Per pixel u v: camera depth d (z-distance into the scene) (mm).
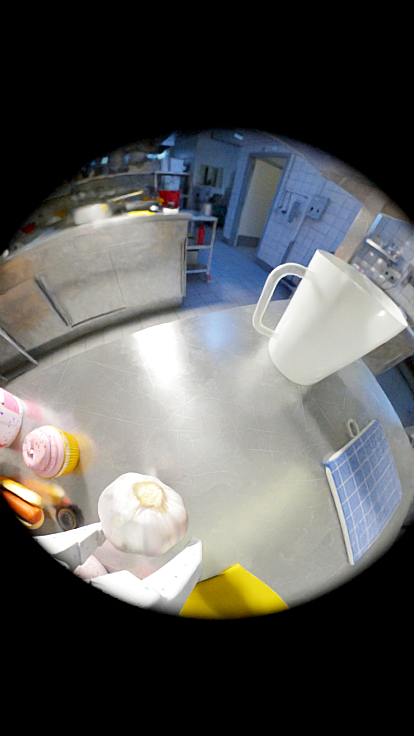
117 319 1320
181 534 56
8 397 107
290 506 143
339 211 1035
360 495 143
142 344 222
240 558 106
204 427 179
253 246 3261
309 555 107
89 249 660
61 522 81
